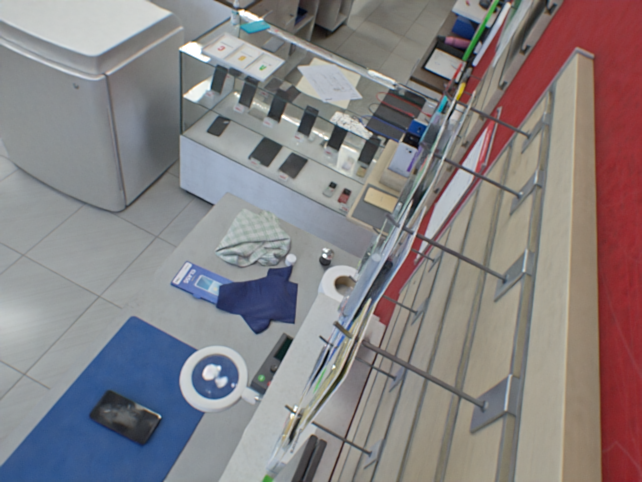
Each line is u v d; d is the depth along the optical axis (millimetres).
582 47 561
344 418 843
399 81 4159
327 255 1442
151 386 1125
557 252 298
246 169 2327
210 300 1301
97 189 2343
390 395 557
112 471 996
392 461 421
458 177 1019
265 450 776
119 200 2412
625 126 338
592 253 287
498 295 358
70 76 1829
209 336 1246
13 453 973
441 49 2695
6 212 2344
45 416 1030
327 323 960
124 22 1968
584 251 286
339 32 4473
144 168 2494
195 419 1103
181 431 1079
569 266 274
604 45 481
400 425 453
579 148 366
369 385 733
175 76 2360
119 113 2058
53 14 1879
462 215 674
